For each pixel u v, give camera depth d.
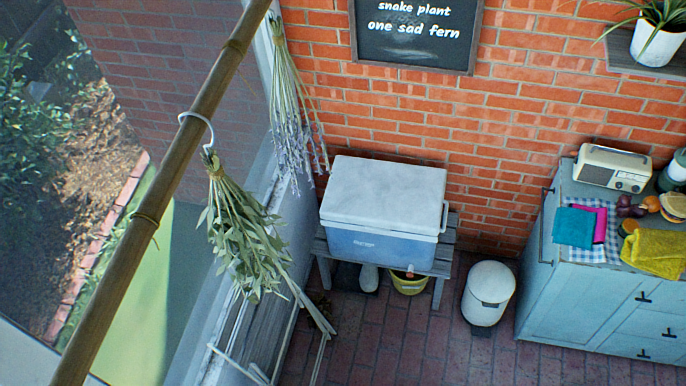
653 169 1.973
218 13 1.423
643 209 1.810
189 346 1.564
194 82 1.358
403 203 2.063
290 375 2.456
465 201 2.419
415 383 2.402
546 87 1.779
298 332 2.575
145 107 1.158
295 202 2.315
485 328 2.486
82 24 0.917
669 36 1.319
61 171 2.937
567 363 2.407
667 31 1.346
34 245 0.884
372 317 2.599
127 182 1.135
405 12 1.646
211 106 0.510
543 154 2.051
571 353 2.432
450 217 2.434
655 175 1.948
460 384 2.386
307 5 1.732
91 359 0.375
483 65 1.767
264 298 1.858
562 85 1.755
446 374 2.417
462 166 2.222
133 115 1.119
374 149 2.265
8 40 3.444
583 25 1.552
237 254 0.649
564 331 2.263
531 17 1.575
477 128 2.019
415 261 2.224
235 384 1.895
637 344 2.195
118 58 1.036
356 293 2.662
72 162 3.288
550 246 2.004
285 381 2.441
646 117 1.775
